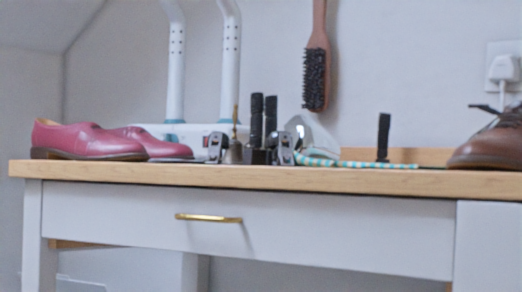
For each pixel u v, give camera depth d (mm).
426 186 1030
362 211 1105
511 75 1456
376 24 1646
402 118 1616
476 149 1036
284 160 1220
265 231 1199
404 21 1610
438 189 1020
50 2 1995
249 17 1830
